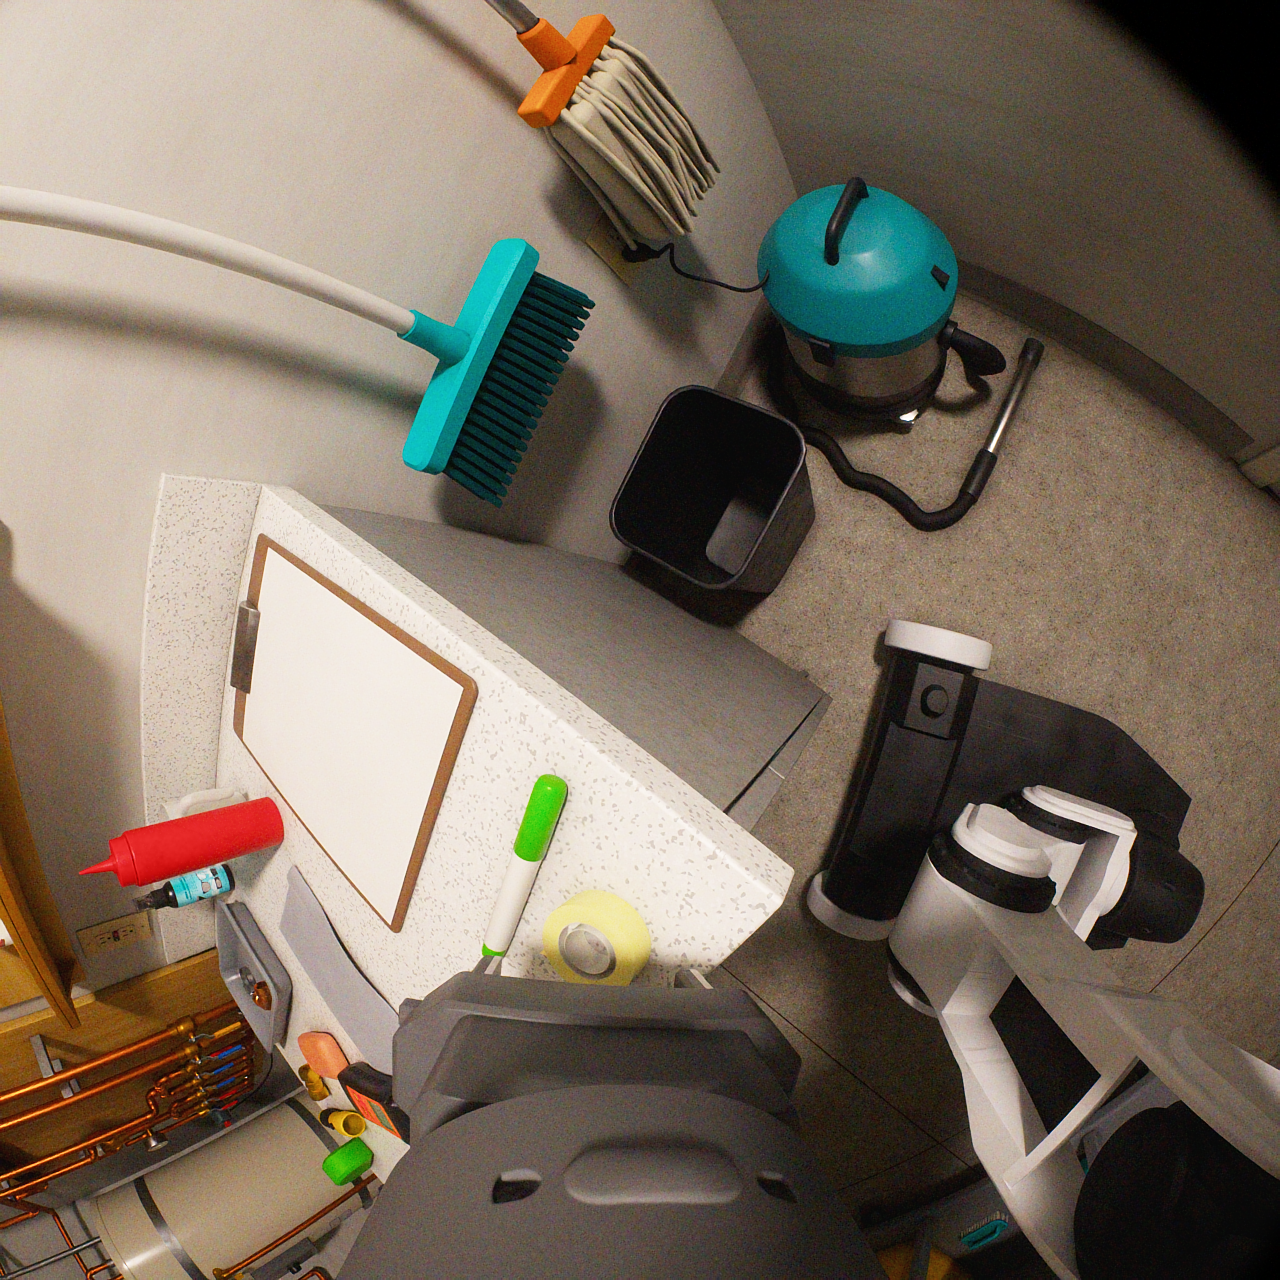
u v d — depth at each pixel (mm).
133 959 657
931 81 192
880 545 829
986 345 456
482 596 416
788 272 492
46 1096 589
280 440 419
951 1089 789
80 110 98
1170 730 491
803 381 764
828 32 199
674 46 276
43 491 278
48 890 456
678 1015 123
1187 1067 85
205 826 413
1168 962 470
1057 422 546
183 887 561
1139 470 455
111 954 611
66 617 353
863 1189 914
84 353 238
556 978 283
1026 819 499
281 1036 627
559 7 197
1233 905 369
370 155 266
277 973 546
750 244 642
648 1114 59
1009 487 644
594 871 256
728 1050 106
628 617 590
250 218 252
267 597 424
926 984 341
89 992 605
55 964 497
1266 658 317
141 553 382
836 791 954
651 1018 121
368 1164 551
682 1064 101
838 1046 977
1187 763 466
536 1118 62
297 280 275
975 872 338
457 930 331
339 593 351
